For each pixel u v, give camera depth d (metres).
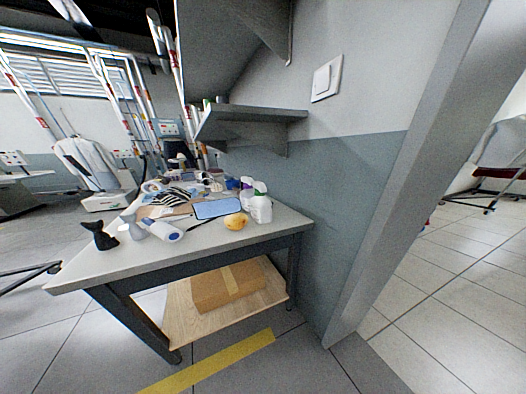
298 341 0.764
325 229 0.520
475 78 0.221
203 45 0.565
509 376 0.632
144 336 0.517
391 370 0.657
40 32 2.061
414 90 0.246
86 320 0.886
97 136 3.012
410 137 0.257
